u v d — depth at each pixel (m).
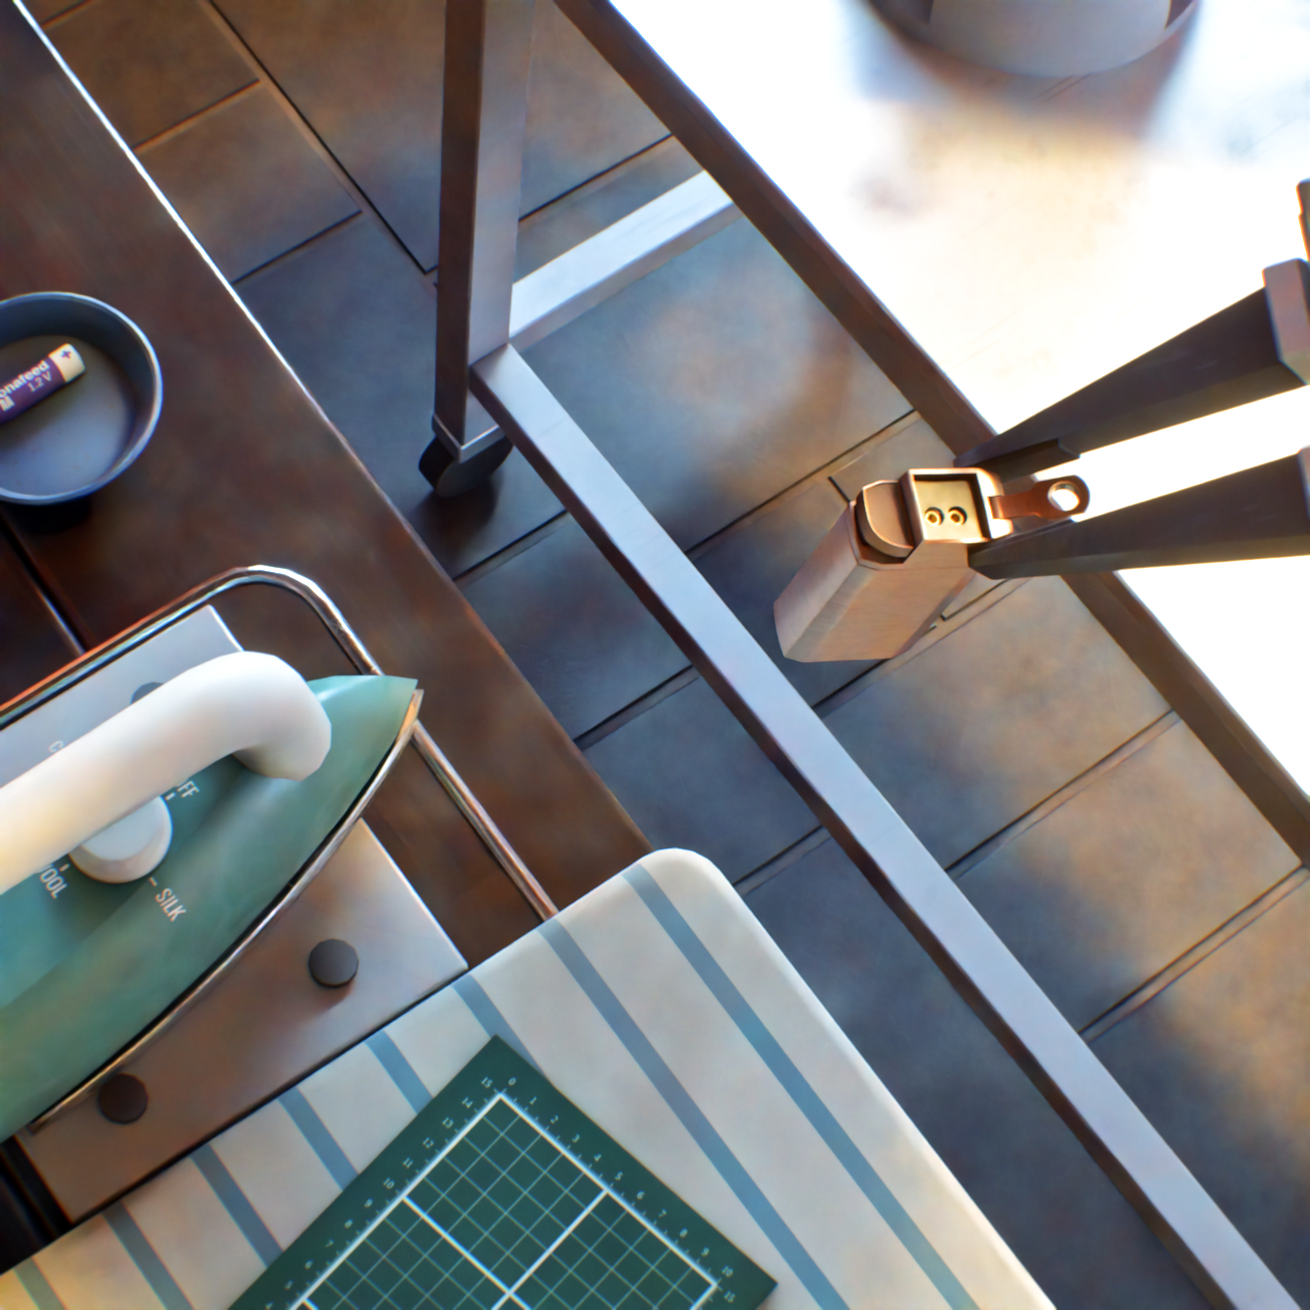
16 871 0.846
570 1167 0.939
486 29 1.468
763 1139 0.951
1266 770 1.195
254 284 2.060
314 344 2.043
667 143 2.145
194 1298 0.912
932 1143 1.835
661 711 1.947
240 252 2.070
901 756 1.947
